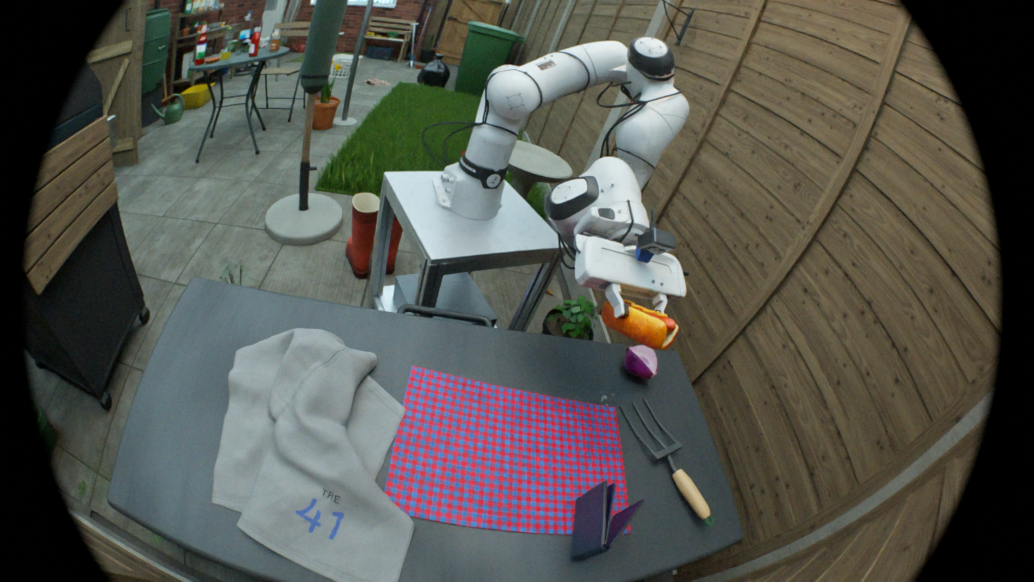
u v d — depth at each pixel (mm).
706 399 913
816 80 552
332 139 2367
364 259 1417
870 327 458
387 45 5491
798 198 674
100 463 441
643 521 507
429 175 1040
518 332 742
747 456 719
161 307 963
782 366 685
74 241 367
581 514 467
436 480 472
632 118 635
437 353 640
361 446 468
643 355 739
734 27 818
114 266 624
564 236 702
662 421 683
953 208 230
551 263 999
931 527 91
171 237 1206
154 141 1702
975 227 181
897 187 375
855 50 384
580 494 519
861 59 378
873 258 459
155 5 1174
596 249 540
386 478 451
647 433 650
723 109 934
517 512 471
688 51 1083
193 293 517
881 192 425
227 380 446
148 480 260
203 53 1211
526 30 4008
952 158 209
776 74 688
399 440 498
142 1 782
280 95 2903
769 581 380
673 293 563
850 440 447
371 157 2148
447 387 594
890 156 380
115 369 684
